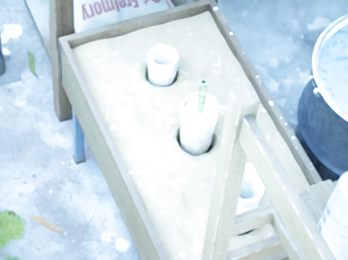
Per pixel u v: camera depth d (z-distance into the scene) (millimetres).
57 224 3265
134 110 2874
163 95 2918
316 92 2702
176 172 2761
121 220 3289
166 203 2697
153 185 2723
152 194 2708
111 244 3233
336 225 1883
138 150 2799
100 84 2928
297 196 1622
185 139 2785
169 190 2724
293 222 1629
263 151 1671
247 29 3826
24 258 3184
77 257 3198
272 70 3712
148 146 2806
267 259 2570
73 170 3393
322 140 2813
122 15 3441
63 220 3275
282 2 3922
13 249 3201
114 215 3298
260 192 2609
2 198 3311
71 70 2926
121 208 2819
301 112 2933
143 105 2893
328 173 2874
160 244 2576
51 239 3231
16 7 3819
